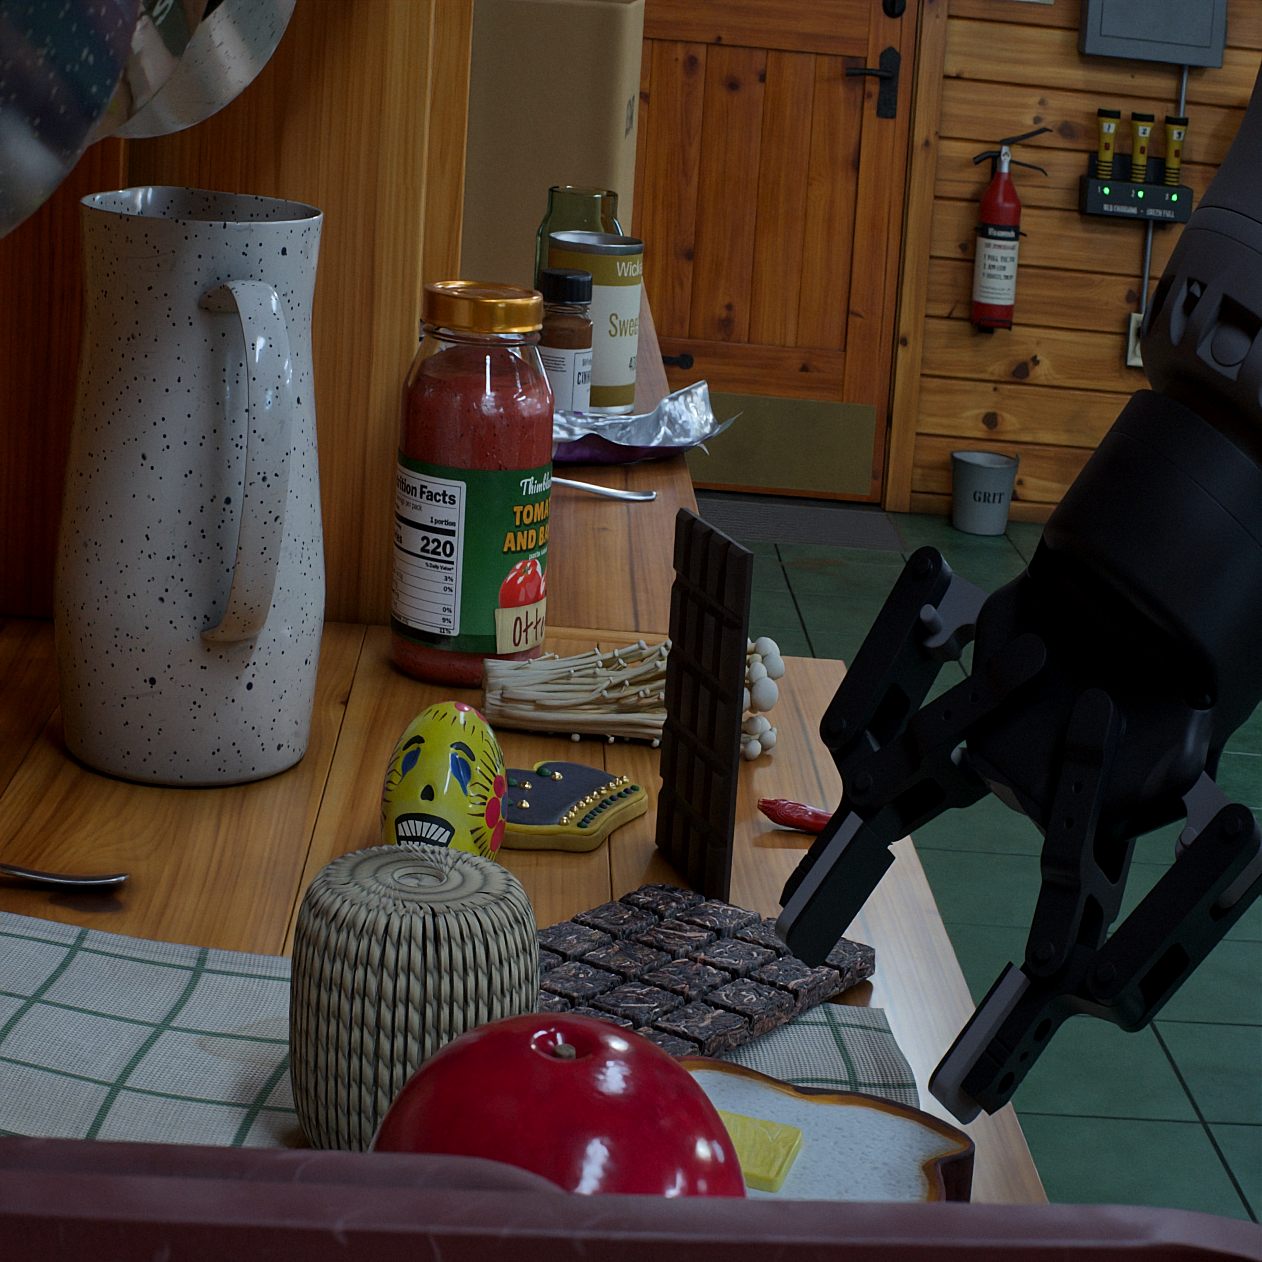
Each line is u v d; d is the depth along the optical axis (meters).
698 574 0.977
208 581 1.025
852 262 6.388
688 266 6.391
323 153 1.264
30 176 0.340
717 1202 0.291
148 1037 0.816
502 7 2.329
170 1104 0.772
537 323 1.203
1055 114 6.326
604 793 1.057
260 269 1.015
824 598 5.594
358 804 1.048
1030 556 6.156
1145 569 0.672
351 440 1.294
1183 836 0.664
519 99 2.344
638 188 6.348
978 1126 0.807
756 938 0.915
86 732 1.051
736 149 6.334
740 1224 0.286
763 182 6.352
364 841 1.007
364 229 1.272
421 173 1.267
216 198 1.103
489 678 1.151
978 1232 0.288
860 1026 0.869
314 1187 0.286
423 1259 0.280
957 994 0.909
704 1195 0.543
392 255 1.275
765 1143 0.711
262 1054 0.812
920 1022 0.882
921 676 0.744
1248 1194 3.008
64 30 0.315
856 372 6.444
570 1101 0.540
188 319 1.010
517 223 2.367
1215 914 0.669
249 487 0.979
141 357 1.015
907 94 6.305
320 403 1.290
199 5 0.471
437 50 1.856
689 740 0.994
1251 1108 3.242
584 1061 0.552
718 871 0.964
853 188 6.360
